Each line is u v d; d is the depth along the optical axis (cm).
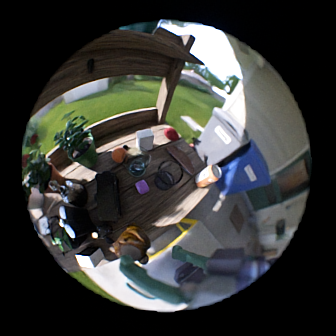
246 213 135.1
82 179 23.3
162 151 40.6
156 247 75.9
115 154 27.9
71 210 10.9
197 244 32.9
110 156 32.0
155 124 49.2
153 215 26.7
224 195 134.8
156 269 21.0
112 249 15.6
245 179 86.6
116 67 12.0
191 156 44.3
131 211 25.2
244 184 90.1
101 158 30.2
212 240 35.2
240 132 68.5
